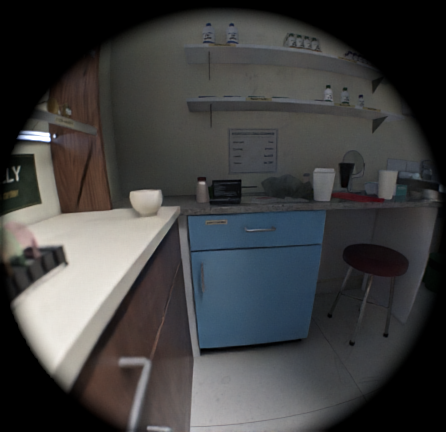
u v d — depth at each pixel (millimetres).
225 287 837
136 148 1083
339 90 1055
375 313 1188
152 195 484
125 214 553
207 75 997
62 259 227
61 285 192
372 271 853
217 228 758
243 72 1003
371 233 1331
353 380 777
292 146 1140
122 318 225
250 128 1095
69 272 220
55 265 214
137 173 1124
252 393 779
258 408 713
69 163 573
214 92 1026
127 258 259
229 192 860
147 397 266
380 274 835
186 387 606
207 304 856
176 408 435
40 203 520
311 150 1153
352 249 1003
